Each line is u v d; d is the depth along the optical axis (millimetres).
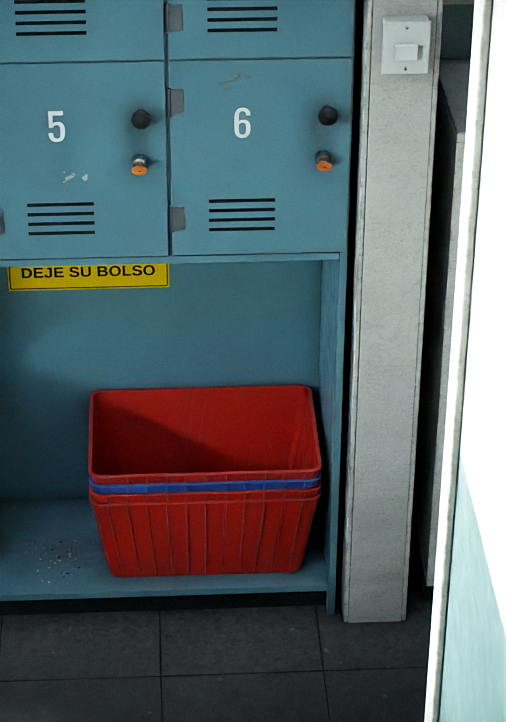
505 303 2010
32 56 3142
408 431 3553
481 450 2183
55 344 3794
